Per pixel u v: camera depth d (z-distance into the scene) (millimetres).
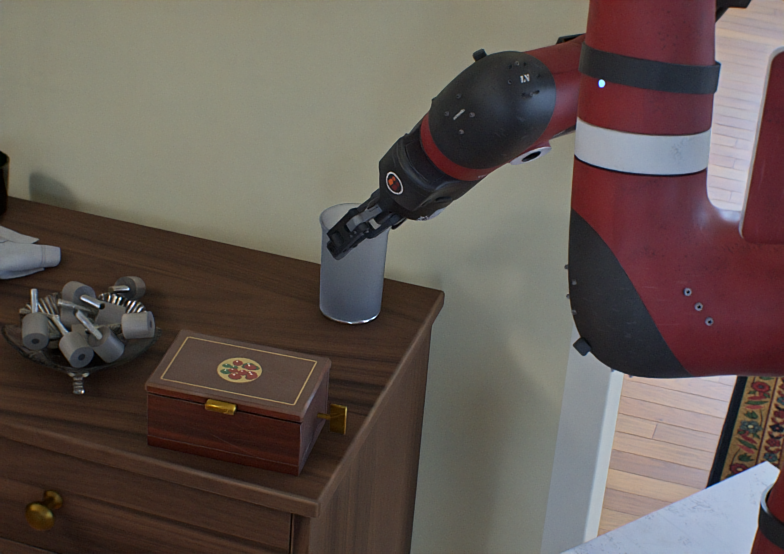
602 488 2241
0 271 1964
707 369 1450
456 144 1673
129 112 2085
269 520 1723
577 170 1432
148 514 1767
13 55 2097
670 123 1382
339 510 1807
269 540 1735
